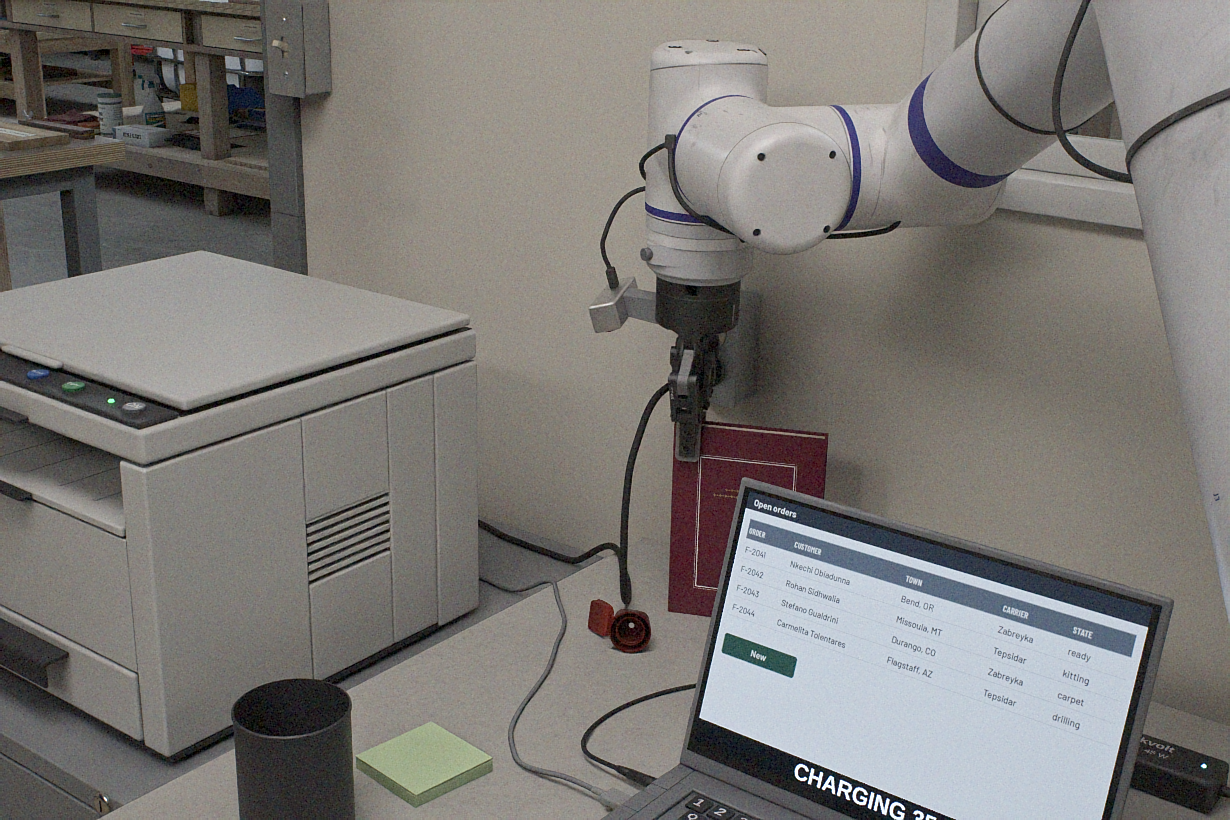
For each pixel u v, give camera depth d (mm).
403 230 1804
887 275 1431
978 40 1080
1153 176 640
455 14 1674
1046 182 1308
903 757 1096
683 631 1455
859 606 1122
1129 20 647
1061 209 1305
